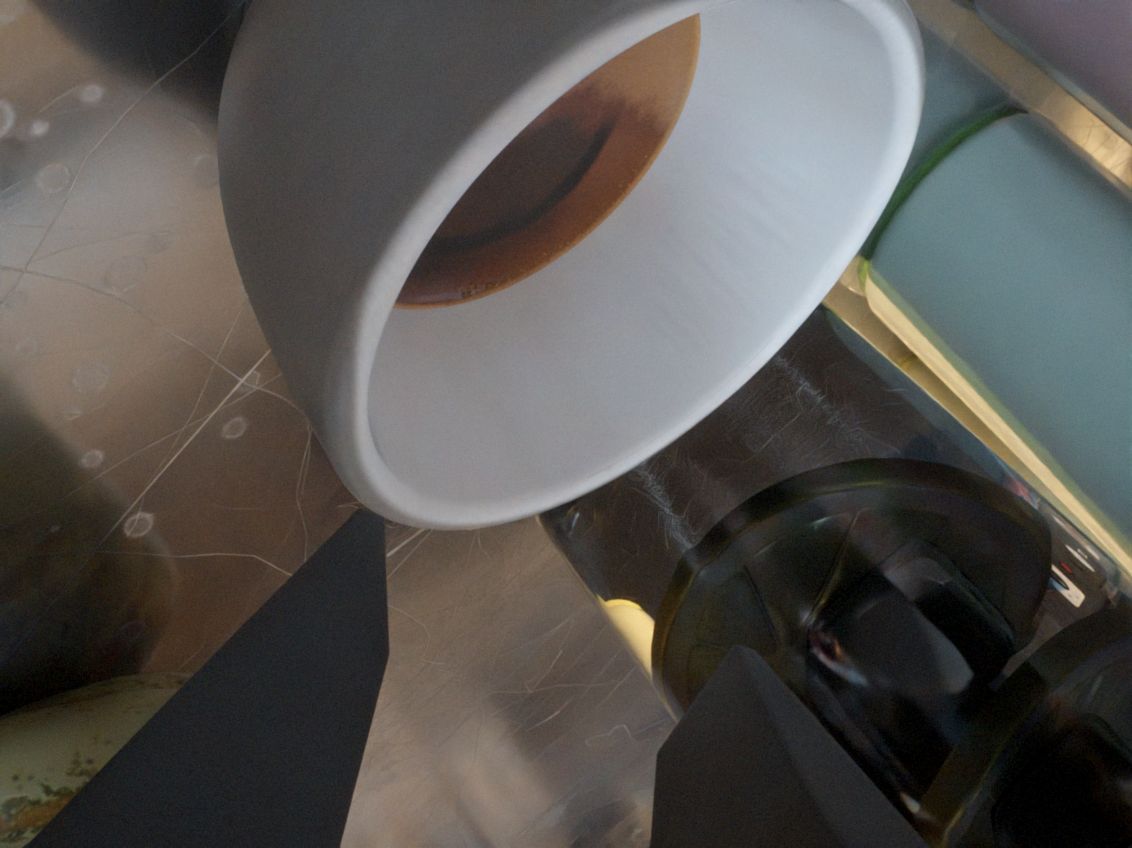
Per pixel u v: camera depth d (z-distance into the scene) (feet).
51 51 0.469
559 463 0.540
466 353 0.546
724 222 0.559
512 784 1.366
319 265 0.387
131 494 0.676
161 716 0.167
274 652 0.194
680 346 0.565
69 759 0.622
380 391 0.491
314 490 0.775
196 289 0.603
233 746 0.169
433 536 0.897
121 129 0.514
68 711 0.659
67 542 0.671
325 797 0.168
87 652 0.750
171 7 0.488
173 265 0.583
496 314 0.561
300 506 0.778
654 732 1.535
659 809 0.278
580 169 0.548
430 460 0.497
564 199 0.556
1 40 0.452
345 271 0.377
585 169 0.550
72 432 0.618
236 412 0.682
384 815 1.215
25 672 0.727
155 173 0.540
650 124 0.551
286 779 0.168
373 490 0.444
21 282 0.536
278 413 0.704
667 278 0.569
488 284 0.560
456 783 1.266
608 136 0.543
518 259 0.563
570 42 0.352
